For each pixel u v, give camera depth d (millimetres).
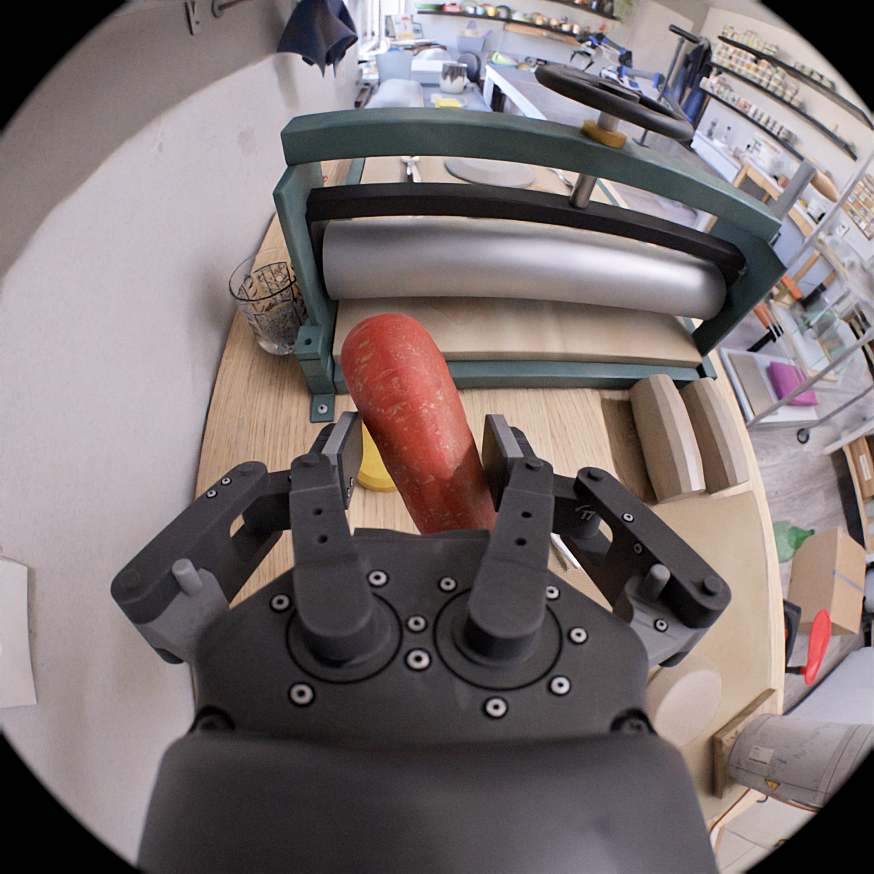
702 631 55
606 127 178
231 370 363
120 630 169
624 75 1063
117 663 152
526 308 369
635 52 1907
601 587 87
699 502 337
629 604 66
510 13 1652
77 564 143
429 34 1914
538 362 358
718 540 319
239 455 324
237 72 257
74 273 139
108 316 186
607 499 88
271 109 400
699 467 294
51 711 70
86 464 168
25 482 107
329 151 184
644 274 295
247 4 182
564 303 378
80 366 161
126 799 81
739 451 302
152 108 152
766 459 1368
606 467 349
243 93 296
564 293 312
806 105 857
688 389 354
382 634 52
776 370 1267
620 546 80
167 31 103
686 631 56
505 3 1558
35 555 106
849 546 871
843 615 740
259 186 438
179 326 294
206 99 224
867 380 1937
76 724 84
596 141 186
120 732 120
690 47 1599
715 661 261
